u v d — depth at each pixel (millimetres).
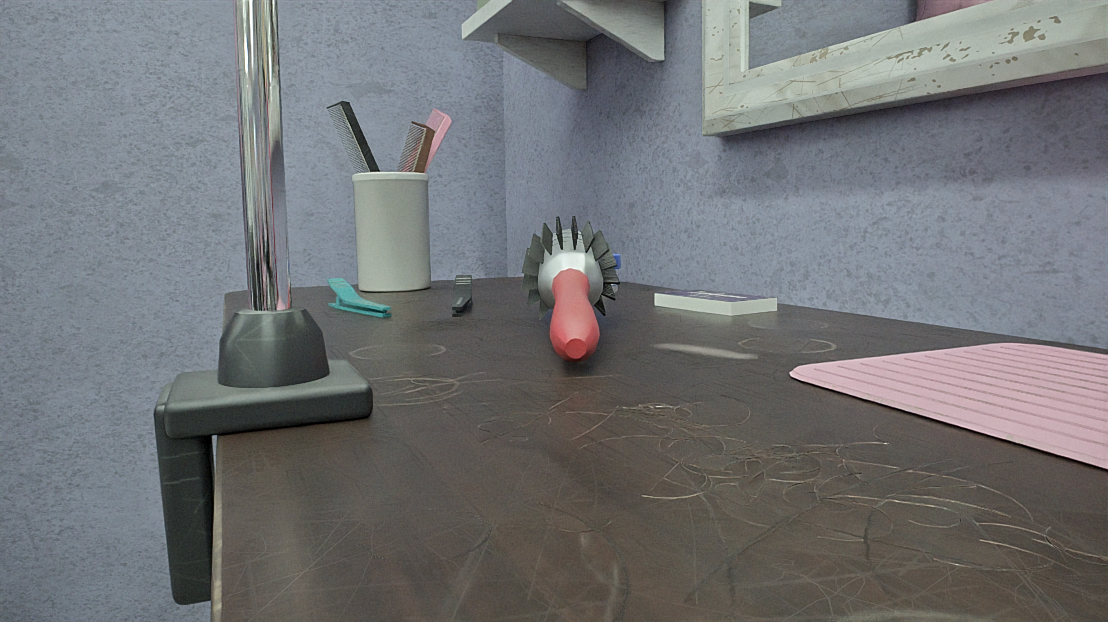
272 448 236
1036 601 132
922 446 227
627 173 858
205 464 256
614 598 139
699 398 296
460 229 1203
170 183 1018
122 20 970
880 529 167
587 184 953
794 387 312
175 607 1076
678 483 200
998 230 445
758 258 656
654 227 812
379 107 1128
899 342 420
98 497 1019
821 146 577
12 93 926
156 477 1049
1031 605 131
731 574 148
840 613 131
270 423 256
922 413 260
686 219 755
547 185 1070
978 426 240
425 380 338
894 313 523
